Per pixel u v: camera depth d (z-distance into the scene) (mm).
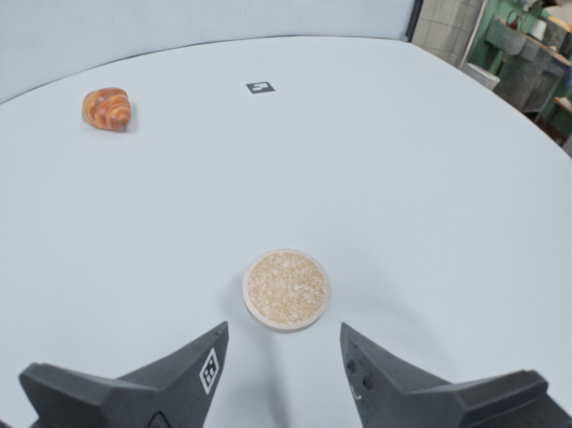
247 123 297
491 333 158
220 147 265
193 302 163
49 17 294
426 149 300
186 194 221
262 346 150
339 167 260
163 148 259
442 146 310
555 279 190
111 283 163
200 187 228
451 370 142
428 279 187
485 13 1461
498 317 166
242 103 327
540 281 188
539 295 178
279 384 136
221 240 195
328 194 235
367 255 198
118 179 226
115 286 162
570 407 107
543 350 144
